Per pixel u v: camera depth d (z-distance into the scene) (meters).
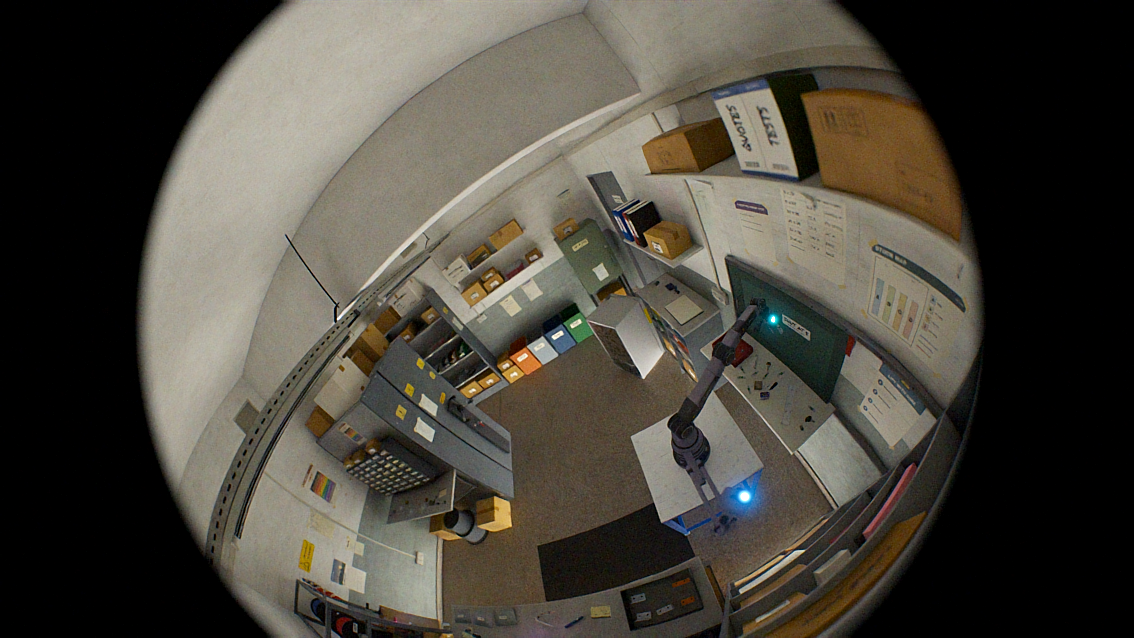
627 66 0.867
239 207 0.350
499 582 1.762
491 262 3.719
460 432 2.535
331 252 1.064
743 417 1.902
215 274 0.372
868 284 0.428
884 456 0.388
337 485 1.740
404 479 1.943
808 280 0.751
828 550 0.270
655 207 1.842
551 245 3.754
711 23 0.329
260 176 0.371
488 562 2.006
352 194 0.960
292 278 1.047
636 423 2.556
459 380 4.331
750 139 0.427
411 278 3.470
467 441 2.545
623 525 1.797
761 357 1.309
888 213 0.158
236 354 0.912
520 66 0.832
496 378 4.300
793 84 0.236
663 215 1.804
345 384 1.618
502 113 0.948
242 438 0.920
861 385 0.569
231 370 0.897
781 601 0.250
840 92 0.114
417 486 2.191
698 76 0.597
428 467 2.013
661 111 0.967
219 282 0.425
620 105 1.156
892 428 0.358
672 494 1.079
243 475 0.258
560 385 3.665
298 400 0.639
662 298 2.278
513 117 0.967
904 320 0.286
